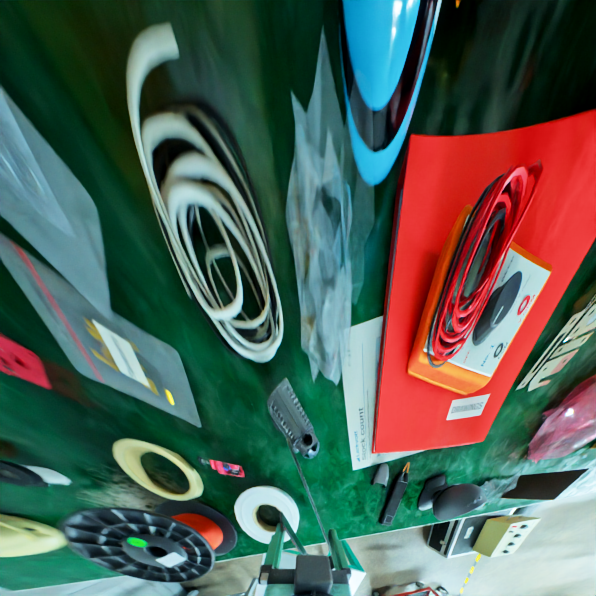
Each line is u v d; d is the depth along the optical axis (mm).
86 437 330
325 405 351
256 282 281
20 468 319
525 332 361
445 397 372
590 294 386
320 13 251
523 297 307
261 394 327
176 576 353
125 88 246
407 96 235
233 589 1460
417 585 1911
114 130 250
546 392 445
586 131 299
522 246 317
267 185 266
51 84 244
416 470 464
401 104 235
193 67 247
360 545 1494
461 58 275
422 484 491
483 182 287
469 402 388
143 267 272
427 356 301
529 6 278
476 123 289
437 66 272
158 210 245
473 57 277
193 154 247
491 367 334
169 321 287
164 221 246
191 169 249
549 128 289
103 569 444
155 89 247
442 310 275
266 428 350
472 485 408
